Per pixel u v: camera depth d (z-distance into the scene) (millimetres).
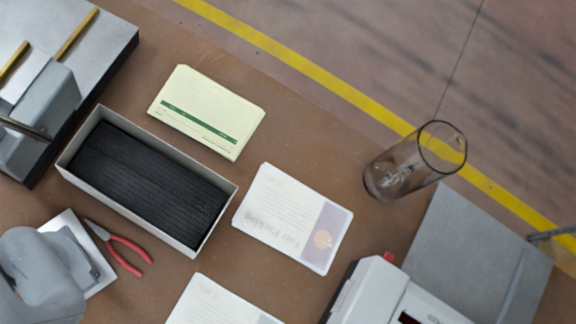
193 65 1012
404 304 781
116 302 907
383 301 781
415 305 780
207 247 932
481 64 2041
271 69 2000
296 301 913
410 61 2030
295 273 924
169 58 1015
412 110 1978
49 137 795
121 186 910
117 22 949
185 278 919
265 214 946
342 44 2037
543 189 1916
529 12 2118
